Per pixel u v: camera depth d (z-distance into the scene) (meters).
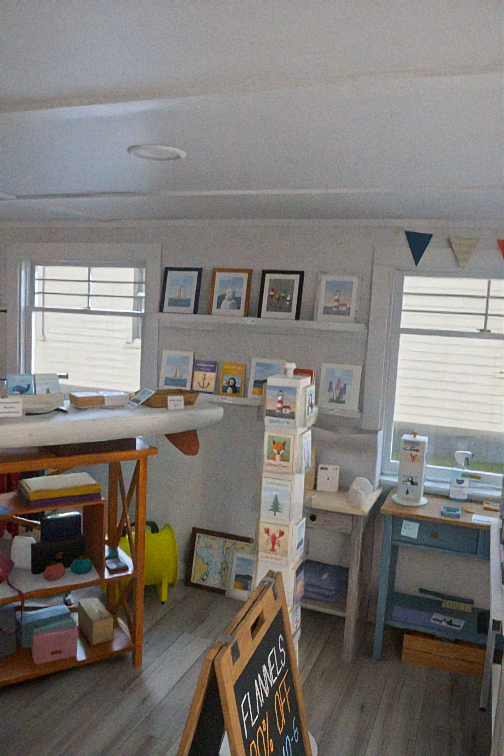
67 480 2.880
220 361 3.733
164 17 1.057
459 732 2.606
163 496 3.965
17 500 2.769
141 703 2.707
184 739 1.555
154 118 1.664
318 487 3.295
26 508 2.672
